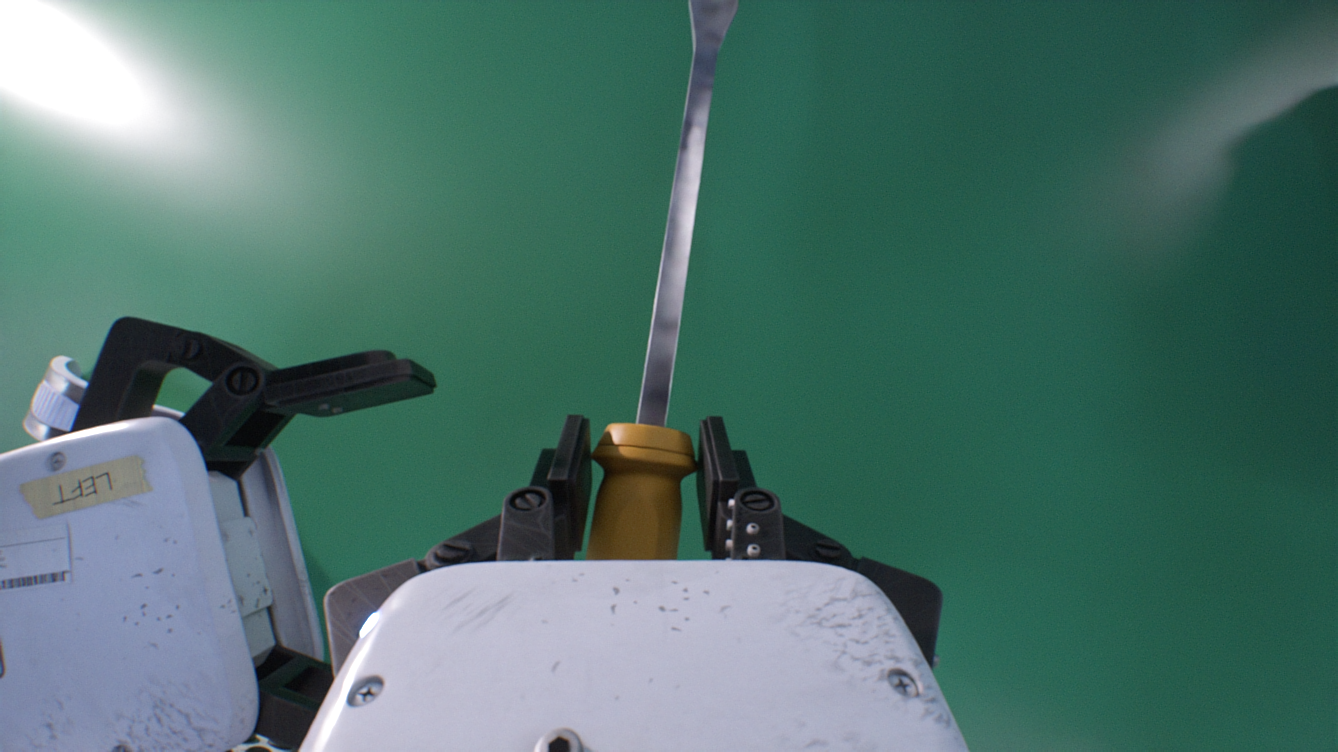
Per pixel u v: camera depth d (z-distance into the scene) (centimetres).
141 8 43.8
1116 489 36.4
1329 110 37.7
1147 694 35.1
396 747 6.6
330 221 41.0
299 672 14.8
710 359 38.6
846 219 38.9
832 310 38.4
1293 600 35.0
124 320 14.5
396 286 40.2
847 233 38.8
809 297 38.6
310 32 42.5
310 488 39.3
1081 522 36.4
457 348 39.6
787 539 12.8
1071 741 35.1
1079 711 35.3
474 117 41.0
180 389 40.5
